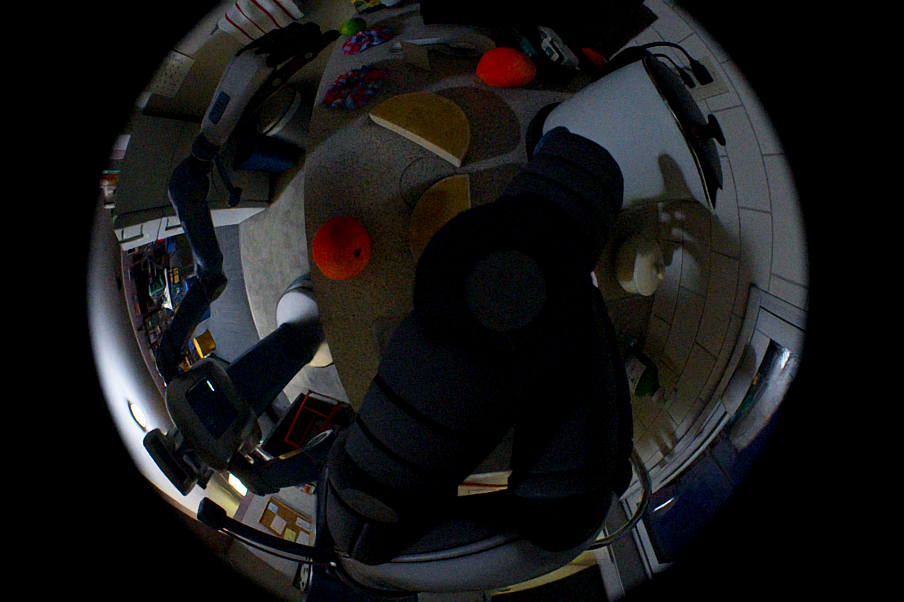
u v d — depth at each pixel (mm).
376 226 254
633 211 232
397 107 188
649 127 53
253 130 622
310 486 579
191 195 78
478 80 196
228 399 289
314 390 1491
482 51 171
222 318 1399
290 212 1118
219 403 238
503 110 210
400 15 127
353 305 281
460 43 159
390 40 163
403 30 153
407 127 195
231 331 1429
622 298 268
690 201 131
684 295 179
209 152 73
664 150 54
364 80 182
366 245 218
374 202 247
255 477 149
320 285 276
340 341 297
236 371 508
